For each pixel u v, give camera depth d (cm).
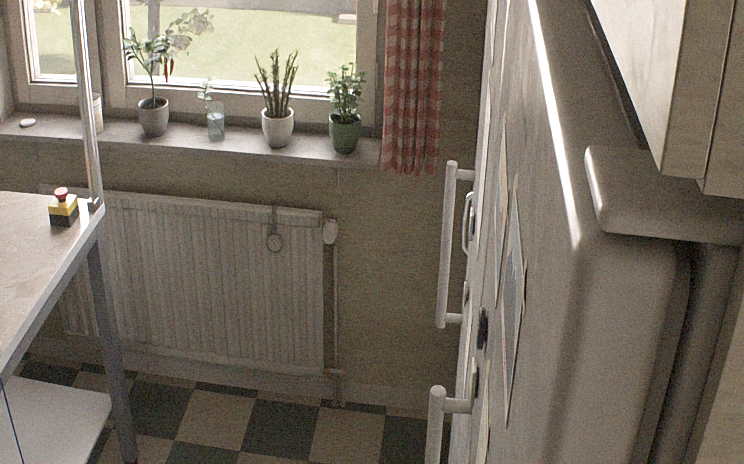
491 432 72.3
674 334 36.8
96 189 219.9
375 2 215.7
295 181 259.5
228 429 281.4
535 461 41.5
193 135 256.2
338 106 241.1
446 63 236.7
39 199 224.4
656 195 34.2
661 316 35.3
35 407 248.1
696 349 35.7
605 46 58.2
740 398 34.5
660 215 33.1
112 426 278.3
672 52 29.0
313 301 269.1
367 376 290.6
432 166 231.2
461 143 247.3
